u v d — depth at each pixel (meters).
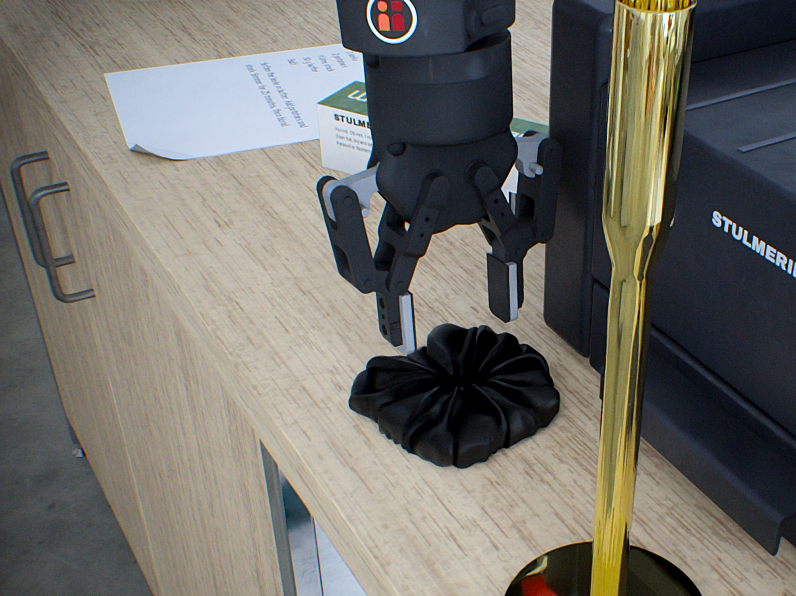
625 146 0.388
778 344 0.527
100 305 1.223
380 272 0.599
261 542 0.871
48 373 2.259
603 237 0.628
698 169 0.538
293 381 0.690
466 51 0.541
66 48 1.120
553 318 0.705
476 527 0.592
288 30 1.177
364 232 0.578
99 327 1.283
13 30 1.156
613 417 0.461
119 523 1.772
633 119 0.381
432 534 0.587
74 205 1.164
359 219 0.573
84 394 1.635
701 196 0.542
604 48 0.578
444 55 0.538
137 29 1.168
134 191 0.882
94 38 1.144
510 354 0.681
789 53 0.627
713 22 0.608
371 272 0.590
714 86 0.586
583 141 0.615
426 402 0.639
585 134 0.612
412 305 0.614
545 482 0.622
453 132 0.556
